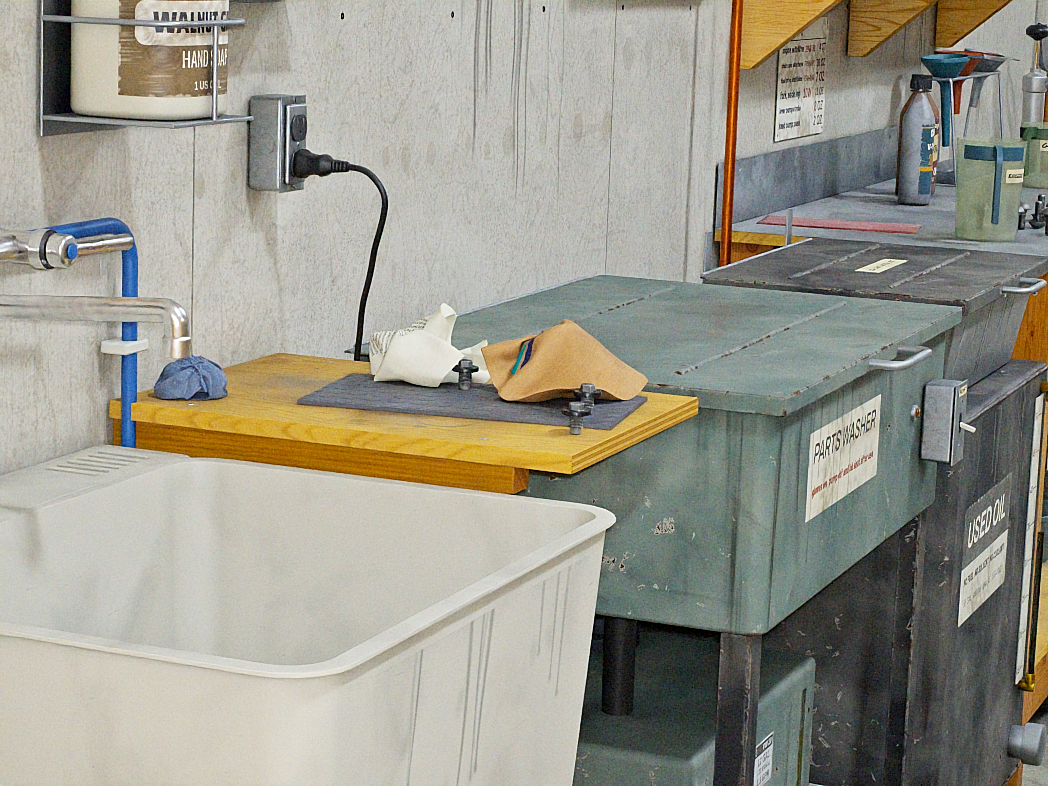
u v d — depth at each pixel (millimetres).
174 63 2335
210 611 2470
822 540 2901
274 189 2742
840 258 3831
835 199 4819
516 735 2153
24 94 2352
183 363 2557
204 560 2465
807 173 4712
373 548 2398
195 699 1807
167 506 2433
